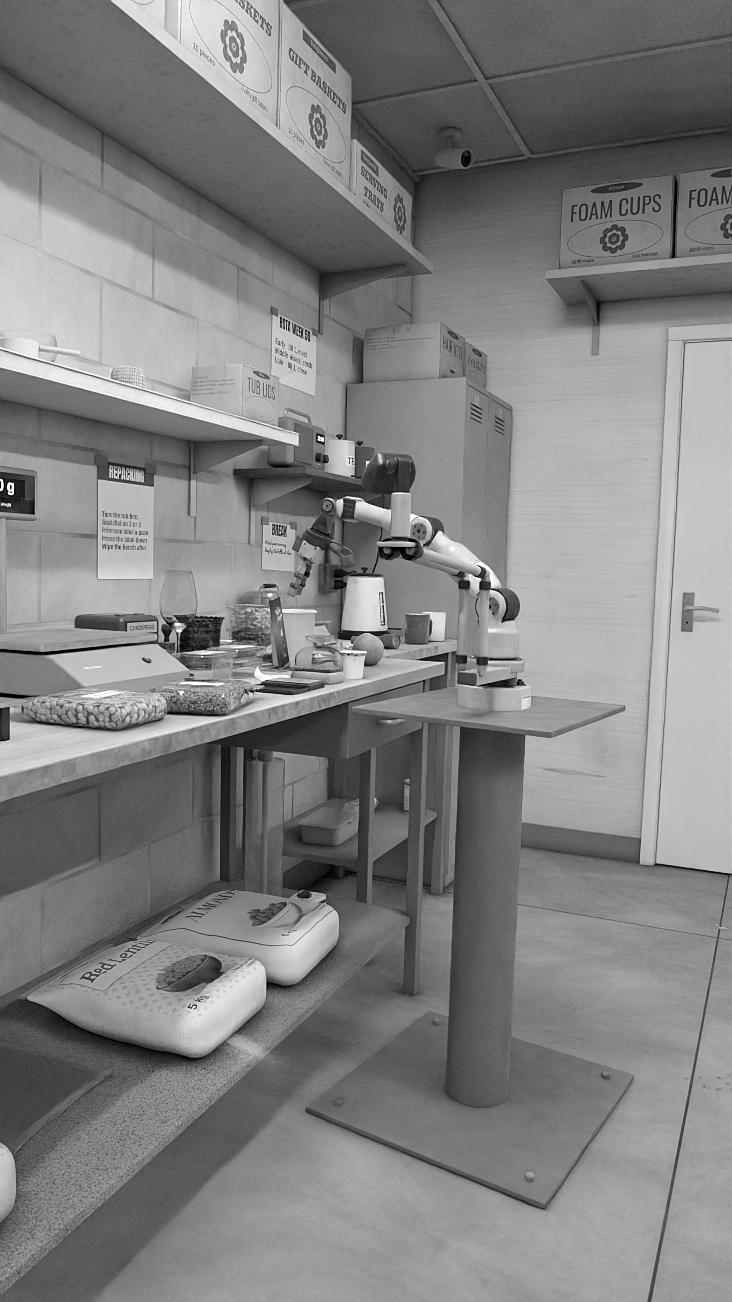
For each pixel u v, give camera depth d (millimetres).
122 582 2309
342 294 3311
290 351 2993
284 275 2932
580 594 3724
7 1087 1616
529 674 3834
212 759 2734
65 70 1847
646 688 3646
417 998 2493
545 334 3700
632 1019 2399
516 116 3279
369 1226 1612
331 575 3285
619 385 3599
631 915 3136
